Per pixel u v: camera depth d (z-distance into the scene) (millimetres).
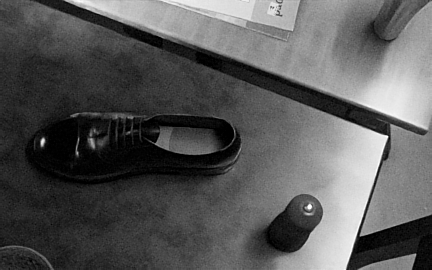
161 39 1367
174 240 1059
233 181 1089
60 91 1120
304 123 1121
